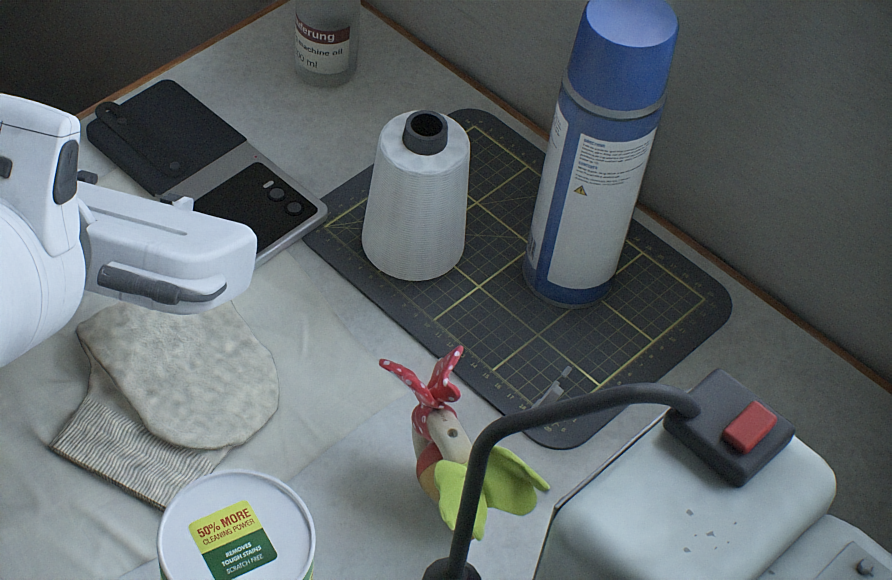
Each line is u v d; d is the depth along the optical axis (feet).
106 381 2.885
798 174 2.910
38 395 2.888
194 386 2.855
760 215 3.050
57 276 2.374
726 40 2.875
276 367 2.944
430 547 2.697
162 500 2.718
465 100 3.449
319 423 2.861
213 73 3.489
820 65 2.729
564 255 2.927
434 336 2.992
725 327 3.037
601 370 2.947
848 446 2.857
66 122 2.357
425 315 3.026
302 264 3.120
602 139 2.670
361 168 3.302
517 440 2.849
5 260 2.272
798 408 2.912
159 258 2.518
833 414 2.904
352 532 2.713
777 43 2.781
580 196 2.793
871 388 2.947
